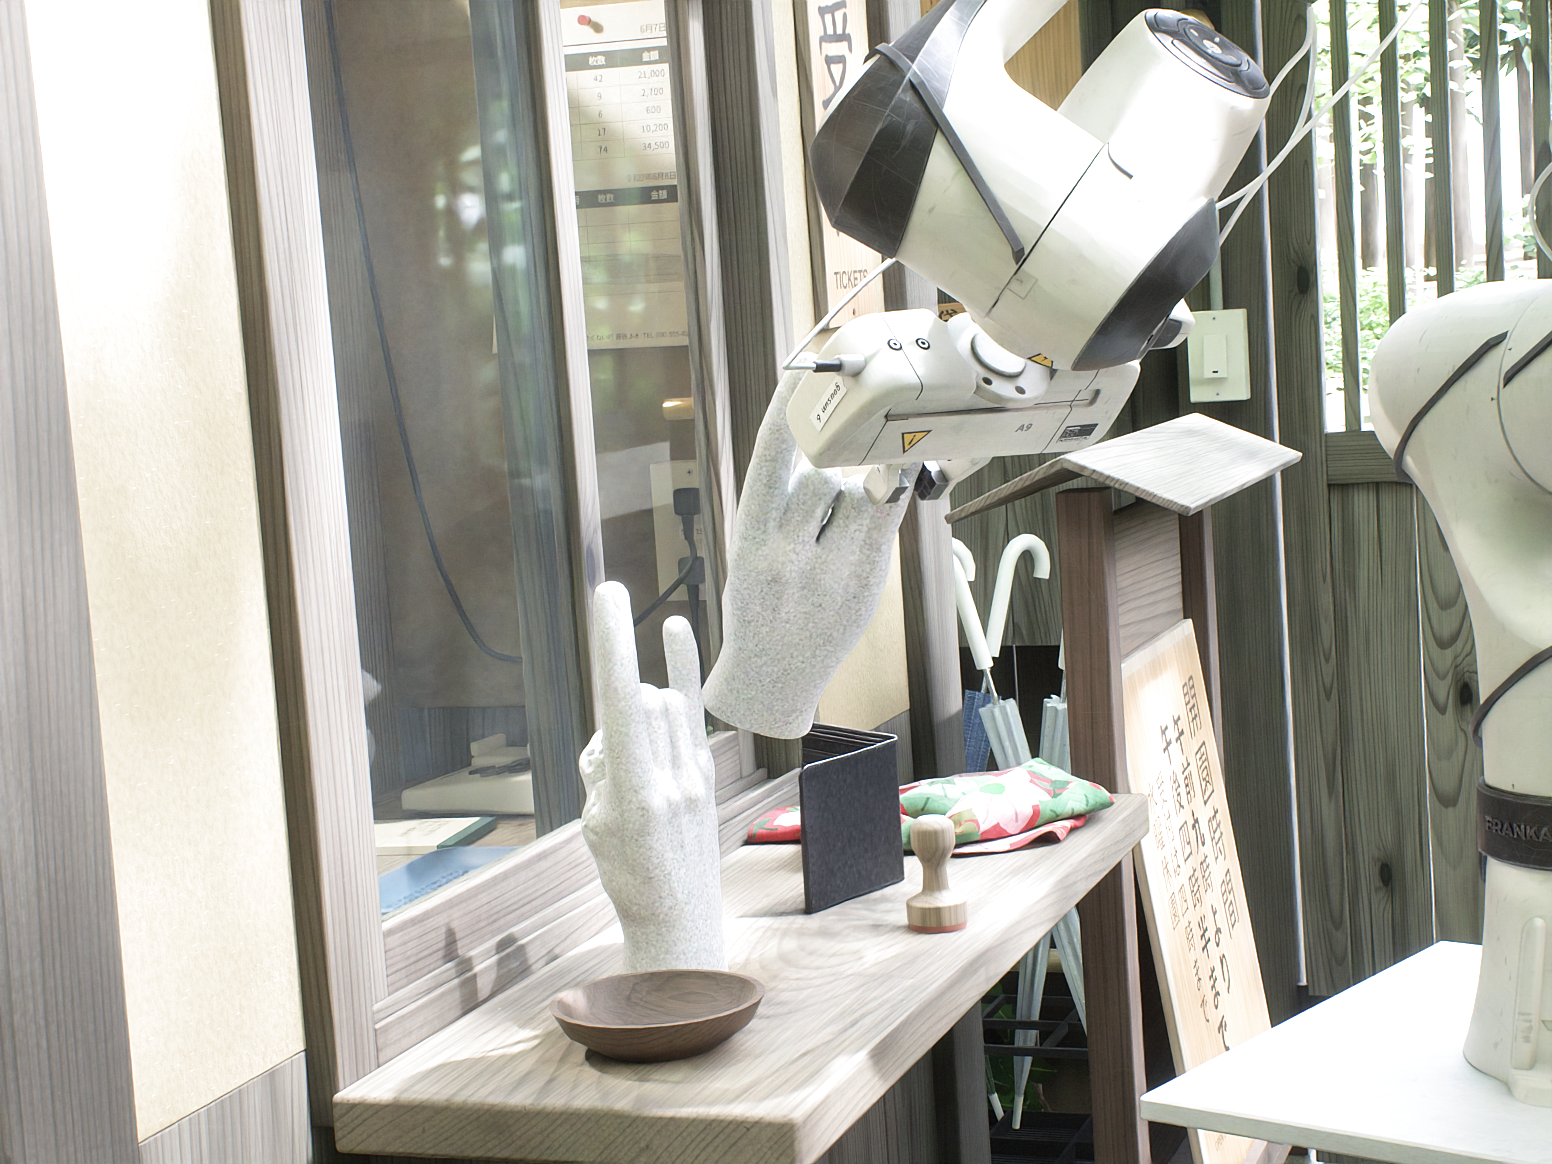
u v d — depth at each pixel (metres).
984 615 3.602
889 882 1.658
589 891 1.586
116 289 1.172
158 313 1.202
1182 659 2.199
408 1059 1.345
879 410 1.314
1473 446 1.288
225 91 1.254
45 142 1.128
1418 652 3.480
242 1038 1.252
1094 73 1.240
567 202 1.599
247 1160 1.254
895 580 2.206
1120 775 1.942
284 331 1.272
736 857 1.776
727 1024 1.300
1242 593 3.537
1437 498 1.313
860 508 1.440
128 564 1.174
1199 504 1.874
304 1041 1.304
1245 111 1.210
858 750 1.700
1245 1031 2.186
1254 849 3.576
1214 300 3.481
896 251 1.201
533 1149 1.257
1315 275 3.453
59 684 1.093
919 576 2.217
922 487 1.442
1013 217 1.167
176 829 1.204
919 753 2.237
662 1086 1.268
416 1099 1.278
